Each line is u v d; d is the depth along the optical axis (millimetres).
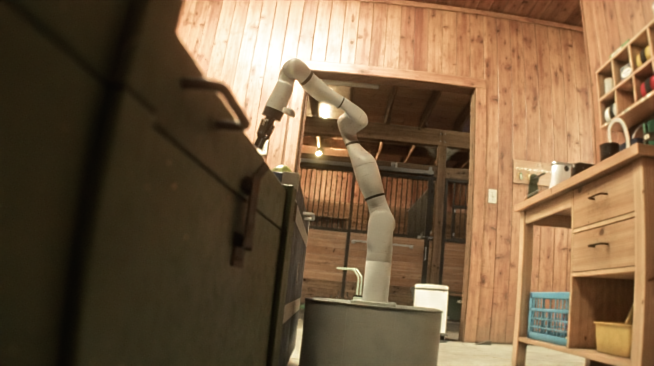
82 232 236
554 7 3864
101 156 245
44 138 203
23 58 181
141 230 317
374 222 1670
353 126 1798
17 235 188
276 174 1201
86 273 231
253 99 3961
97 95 246
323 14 4136
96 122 248
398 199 11084
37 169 200
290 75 1700
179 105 364
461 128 7523
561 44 4039
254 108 3943
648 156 1379
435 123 8079
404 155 9448
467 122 7842
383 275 1625
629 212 1445
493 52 4025
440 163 7552
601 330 1609
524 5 3923
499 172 3776
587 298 1796
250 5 4178
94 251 236
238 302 606
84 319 228
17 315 188
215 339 512
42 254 207
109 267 253
